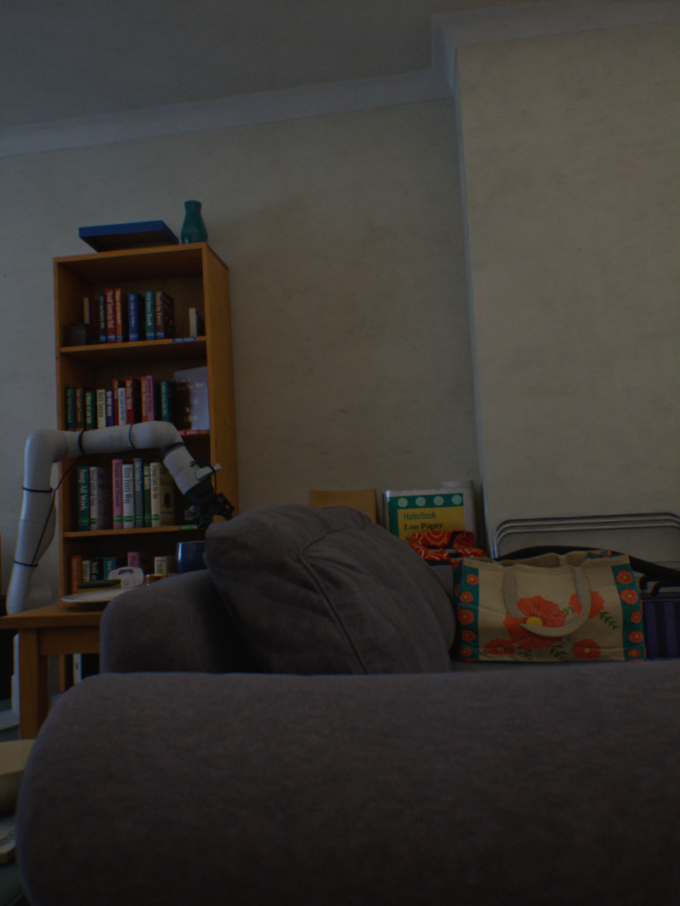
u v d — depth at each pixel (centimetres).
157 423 189.3
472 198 256.1
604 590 167.8
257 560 90.3
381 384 287.5
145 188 309.6
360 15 254.3
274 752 66.5
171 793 65.5
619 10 252.0
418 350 286.5
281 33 261.7
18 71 274.6
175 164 308.5
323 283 294.6
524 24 257.0
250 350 296.8
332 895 62.0
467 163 257.5
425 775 63.5
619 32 253.5
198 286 299.7
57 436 196.5
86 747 69.4
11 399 310.3
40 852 65.8
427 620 105.4
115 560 269.2
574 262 249.0
